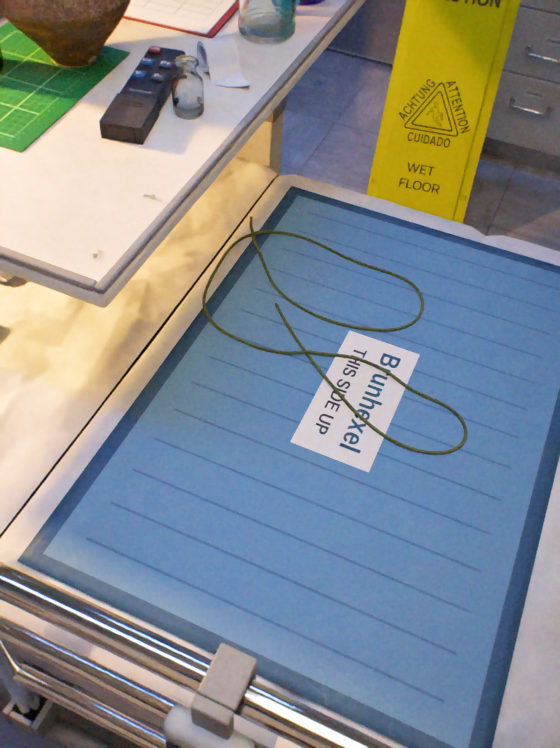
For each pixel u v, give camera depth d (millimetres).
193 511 860
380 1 2712
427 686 747
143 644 522
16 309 1058
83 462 900
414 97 1942
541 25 2127
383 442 933
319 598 800
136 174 813
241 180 1271
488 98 1908
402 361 1020
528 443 942
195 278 1128
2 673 725
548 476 911
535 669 767
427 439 939
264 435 932
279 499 874
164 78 896
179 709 522
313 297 1093
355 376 1000
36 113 874
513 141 2384
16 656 720
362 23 2791
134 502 864
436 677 753
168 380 982
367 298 1096
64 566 811
